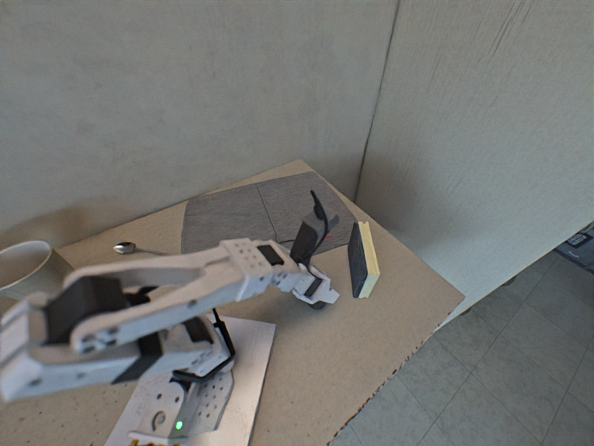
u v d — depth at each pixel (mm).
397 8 606
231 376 310
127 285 173
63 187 422
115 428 284
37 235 444
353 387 331
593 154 439
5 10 285
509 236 619
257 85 513
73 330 131
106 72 365
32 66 321
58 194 424
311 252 286
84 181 434
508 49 470
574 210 494
